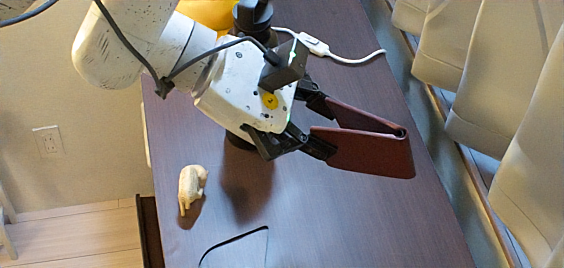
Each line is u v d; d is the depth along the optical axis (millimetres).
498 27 857
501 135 978
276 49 735
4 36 1475
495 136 985
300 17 1239
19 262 1873
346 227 963
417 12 1151
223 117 746
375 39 1214
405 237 957
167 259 914
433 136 1181
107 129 1795
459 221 1118
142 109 1599
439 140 1158
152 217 1971
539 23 817
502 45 871
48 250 1906
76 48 629
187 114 1077
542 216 862
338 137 768
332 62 1169
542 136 808
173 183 993
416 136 1076
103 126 1782
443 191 1011
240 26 867
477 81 931
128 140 1848
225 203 977
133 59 634
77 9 1474
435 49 1056
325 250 937
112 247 1929
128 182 1986
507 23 845
